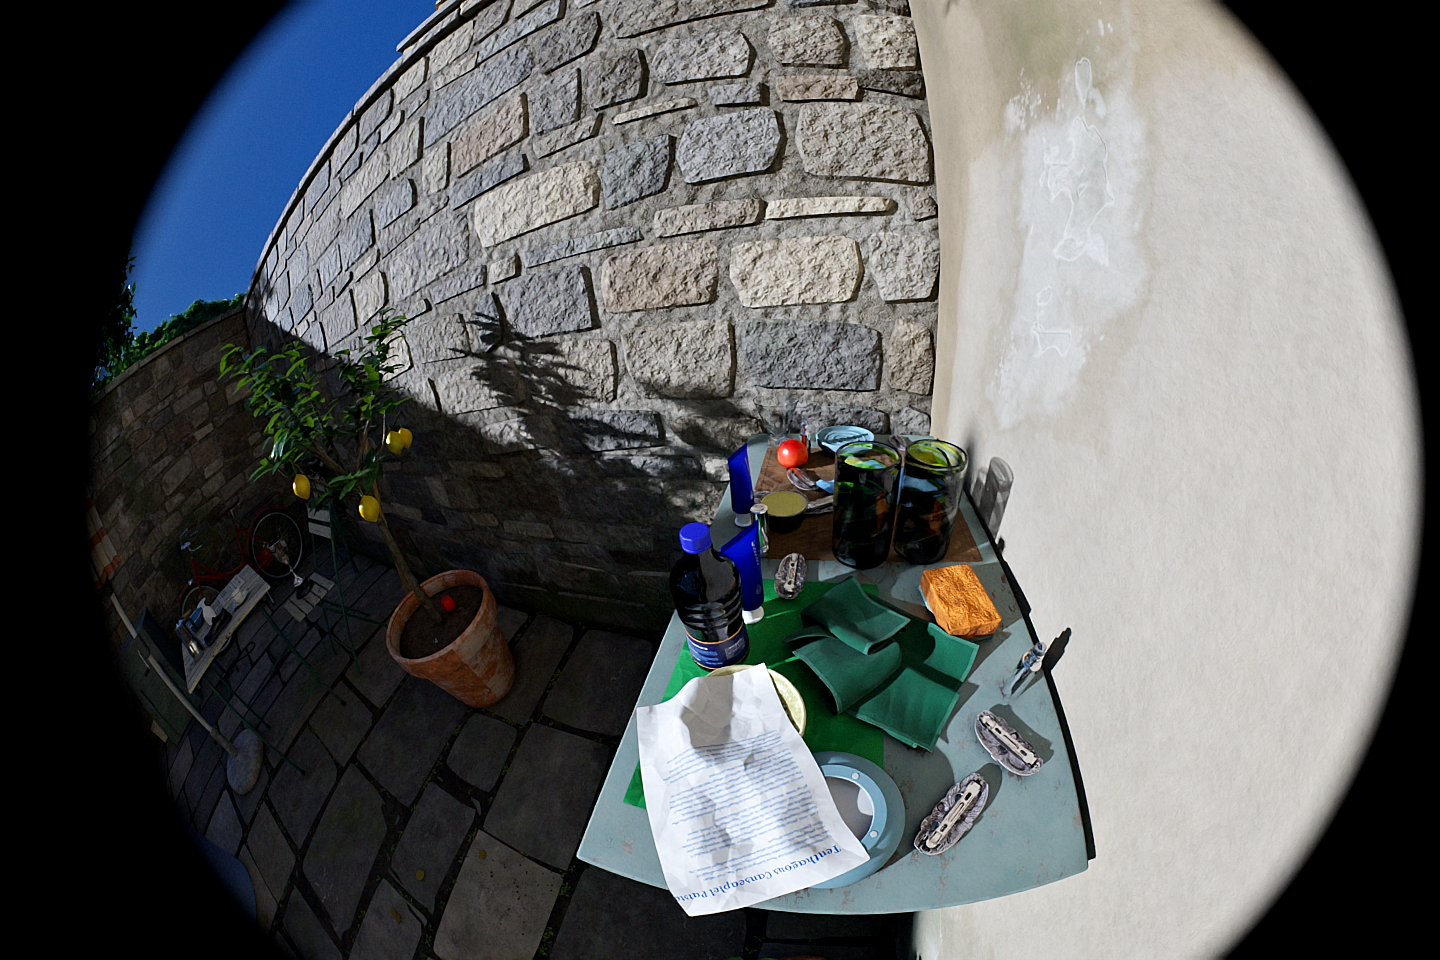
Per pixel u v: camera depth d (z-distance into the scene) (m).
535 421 1.058
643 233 0.760
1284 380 0.056
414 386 1.092
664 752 0.272
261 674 0.806
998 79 0.242
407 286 0.876
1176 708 0.118
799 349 0.844
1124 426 0.220
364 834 0.466
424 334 0.962
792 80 0.520
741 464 0.531
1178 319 0.139
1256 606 0.074
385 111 0.486
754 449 0.808
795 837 0.192
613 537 1.243
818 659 0.339
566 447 1.089
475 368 1.002
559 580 1.432
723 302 0.824
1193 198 0.083
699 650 0.334
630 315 0.869
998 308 0.451
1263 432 0.078
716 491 1.074
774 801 0.219
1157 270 0.146
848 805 0.219
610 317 0.878
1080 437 0.289
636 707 0.324
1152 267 0.151
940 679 0.320
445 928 0.313
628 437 1.034
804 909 0.156
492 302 0.879
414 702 1.075
